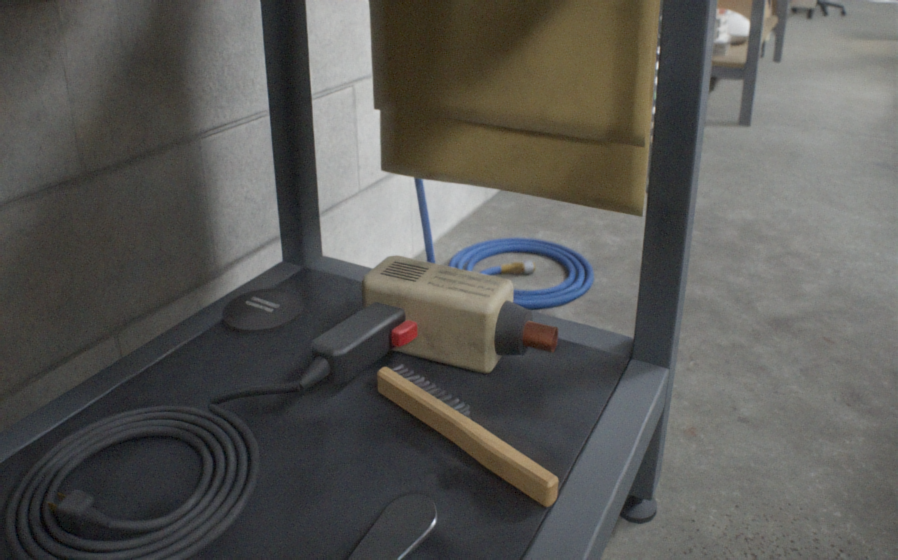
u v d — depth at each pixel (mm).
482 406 778
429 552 595
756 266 1616
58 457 691
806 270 1592
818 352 1282
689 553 876
